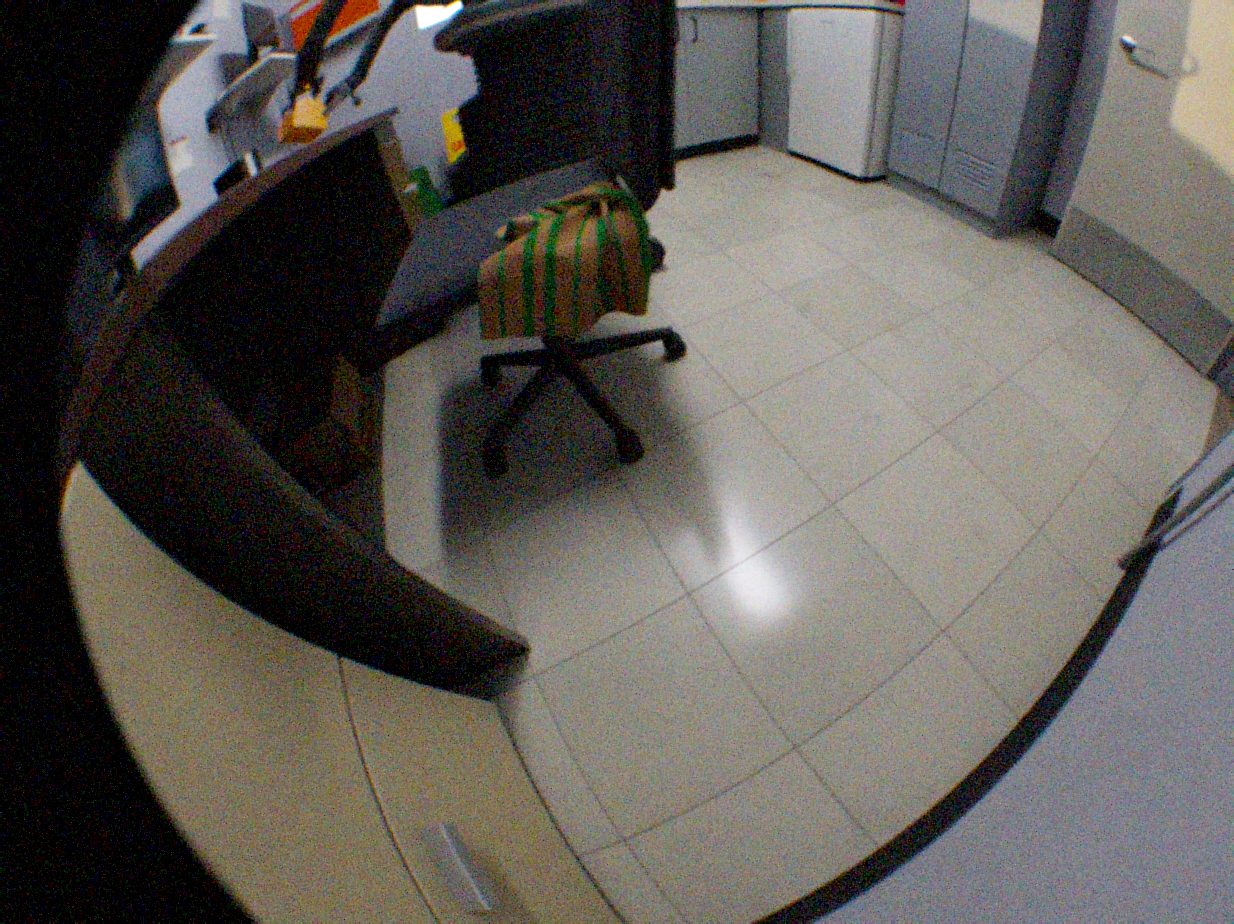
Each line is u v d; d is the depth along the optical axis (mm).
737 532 757
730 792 487
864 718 554
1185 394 981
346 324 899
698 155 2093
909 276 1276
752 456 858
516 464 845
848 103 1541
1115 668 406
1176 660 282
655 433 894
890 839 425
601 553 728
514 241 520
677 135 1879
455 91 1388
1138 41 606
